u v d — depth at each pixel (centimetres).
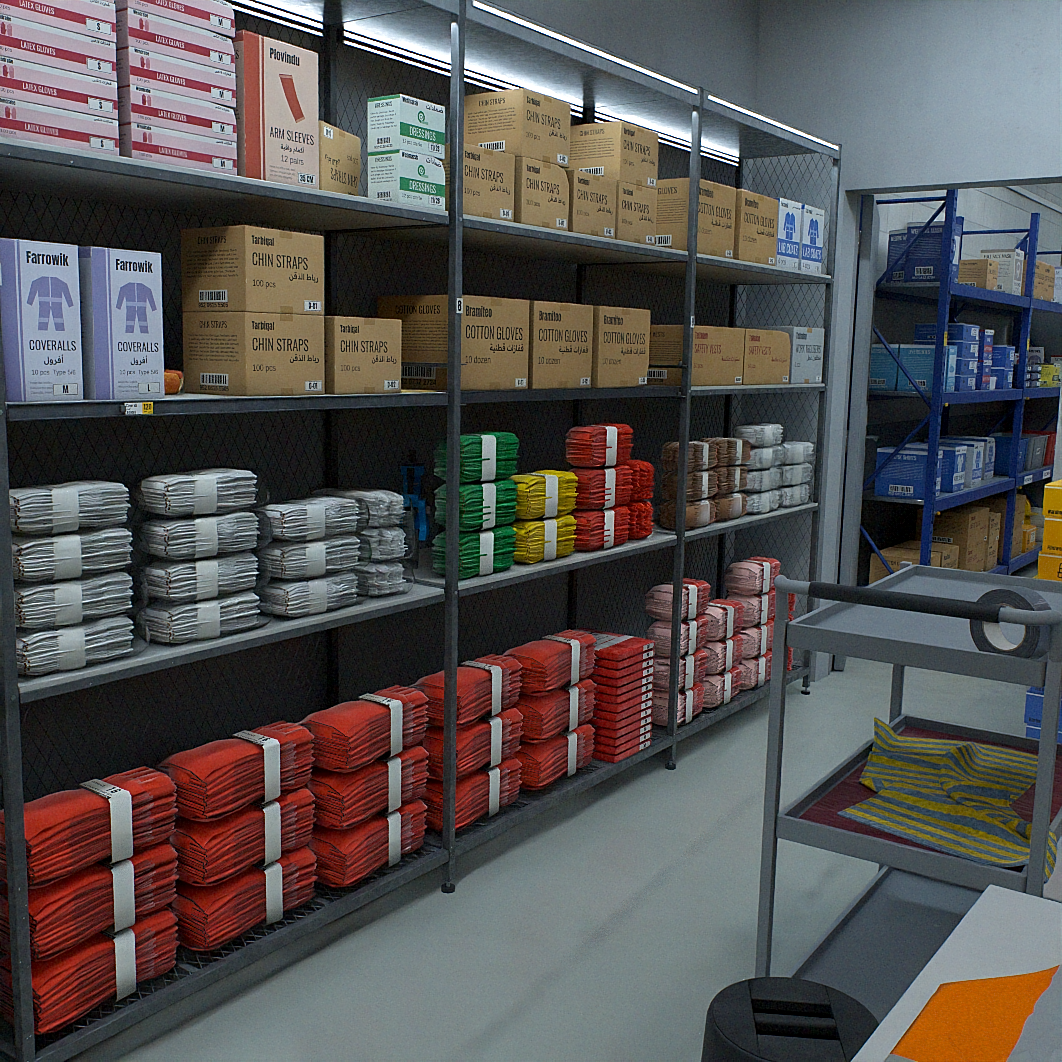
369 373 268.0
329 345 259.0
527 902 307.0
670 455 399.3
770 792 225.0
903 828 225.2
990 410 858.3
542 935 289.8
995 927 133.8
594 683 370.5
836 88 486.1
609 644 383.2
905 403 705.7
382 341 270.4
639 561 468.3
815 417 487.0
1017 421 728.1
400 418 345.9
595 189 333.7
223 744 257.5
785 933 293.4
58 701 260.9
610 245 341.1
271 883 264.5
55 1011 219.8
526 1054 240.6
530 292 390.8
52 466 256.9
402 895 309.4
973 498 661.2
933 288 608.6
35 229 247.9
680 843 346.1
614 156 344.5
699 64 464.9
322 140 263.7
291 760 266.3
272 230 241.3
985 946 129.4
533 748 348.7
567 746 360.5
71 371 208.3
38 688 207.8
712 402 498.3
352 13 290.8
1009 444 743.1
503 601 397.1
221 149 228.6
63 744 266.5
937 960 126.2
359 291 326.8
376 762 292.7
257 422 302.2
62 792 228.5
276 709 314.2
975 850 215.8
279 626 253.3
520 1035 247.2
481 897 309.3
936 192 710.4
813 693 503.7
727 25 479.8
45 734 259.2
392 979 268.1
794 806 229.9
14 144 193.7
